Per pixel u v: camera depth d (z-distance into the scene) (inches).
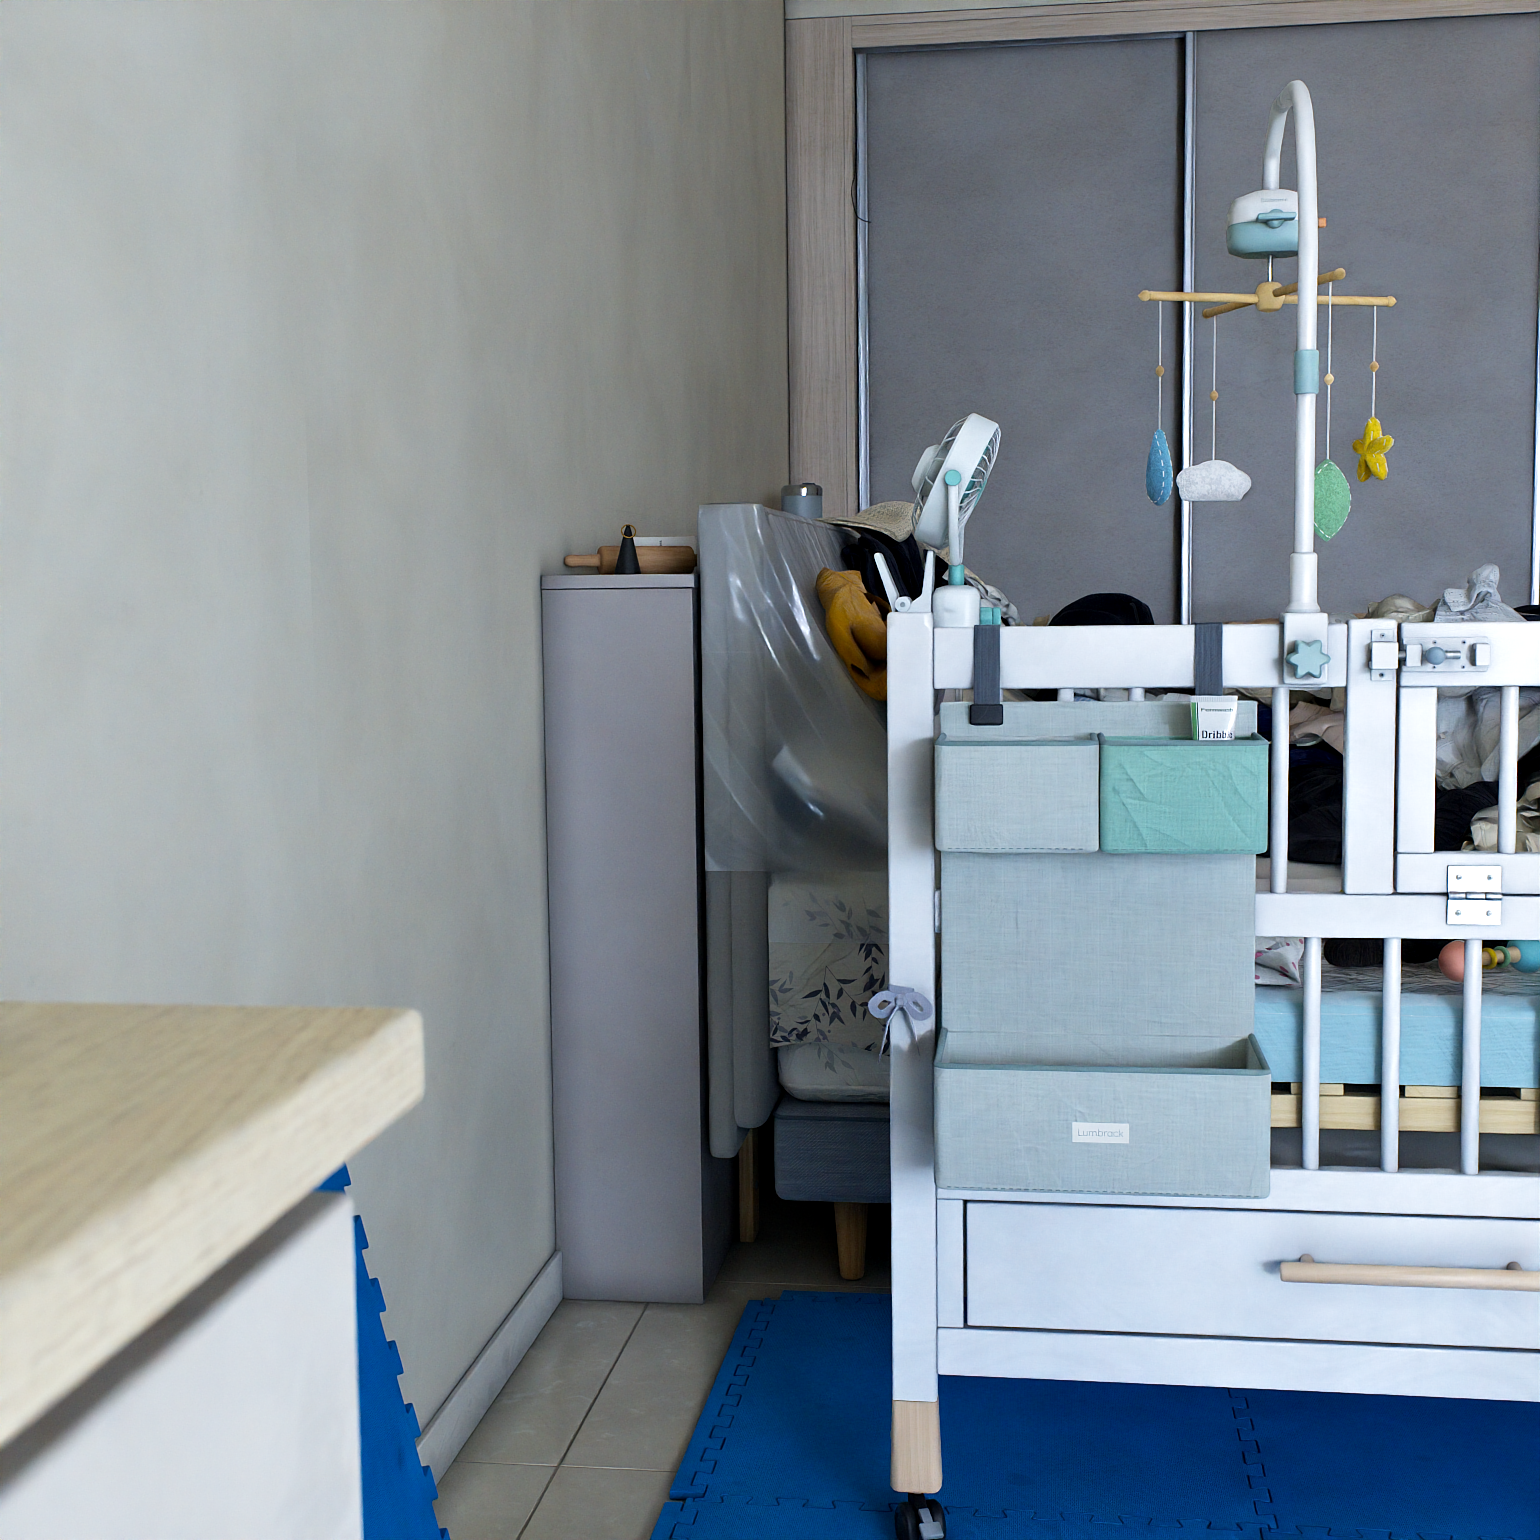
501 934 97.19
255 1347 16.16
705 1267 107.75
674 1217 106.84
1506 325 196.37
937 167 204.76
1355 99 196.36
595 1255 107.64
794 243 204.17
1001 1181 70.67
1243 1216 75.98
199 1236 13.97
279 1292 16.66
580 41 113.78
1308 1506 82.23
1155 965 75.14
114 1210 12.90
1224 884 74.52
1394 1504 82.35
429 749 85.83
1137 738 74.25
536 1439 90.40
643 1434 90.78
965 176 204.46
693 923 105.22
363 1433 66.81
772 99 193.54
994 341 205.58
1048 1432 89.56
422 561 84.87
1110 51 201.42
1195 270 199.88
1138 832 70.63
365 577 77.77
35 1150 14.25
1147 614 147.11
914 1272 77.80
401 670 82.10
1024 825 71.07
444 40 88.10
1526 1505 82.20
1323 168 197.35
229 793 64.84
